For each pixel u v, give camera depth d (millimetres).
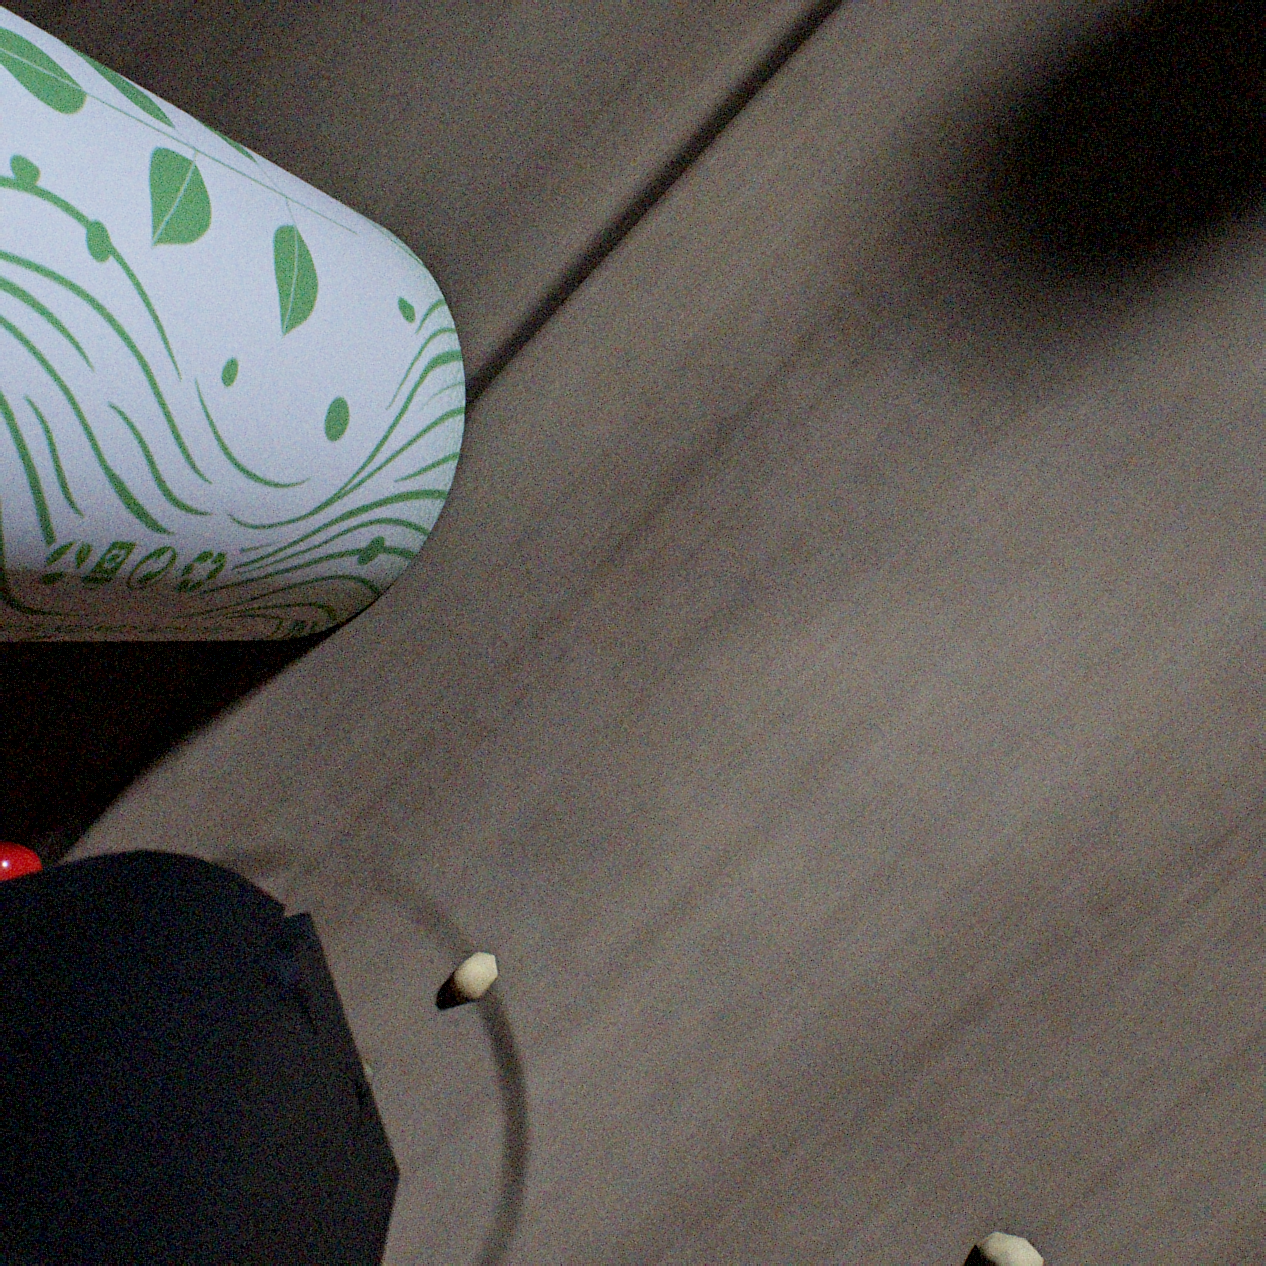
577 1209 353
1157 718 324
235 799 383
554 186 369
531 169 371
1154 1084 320
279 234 337
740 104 363
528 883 361
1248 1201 313
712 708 351
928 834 336
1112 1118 322
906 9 348
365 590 370
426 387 362
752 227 355
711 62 360
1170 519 326
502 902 362
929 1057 333
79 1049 68
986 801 333
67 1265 57
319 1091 76
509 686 365
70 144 301
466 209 375
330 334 343
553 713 361
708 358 356
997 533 336
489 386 371
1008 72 341
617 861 355
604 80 367
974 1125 329
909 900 336
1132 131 332
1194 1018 318
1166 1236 317
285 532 345
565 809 359
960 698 336
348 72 387
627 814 355
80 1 411
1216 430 324
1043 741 330
